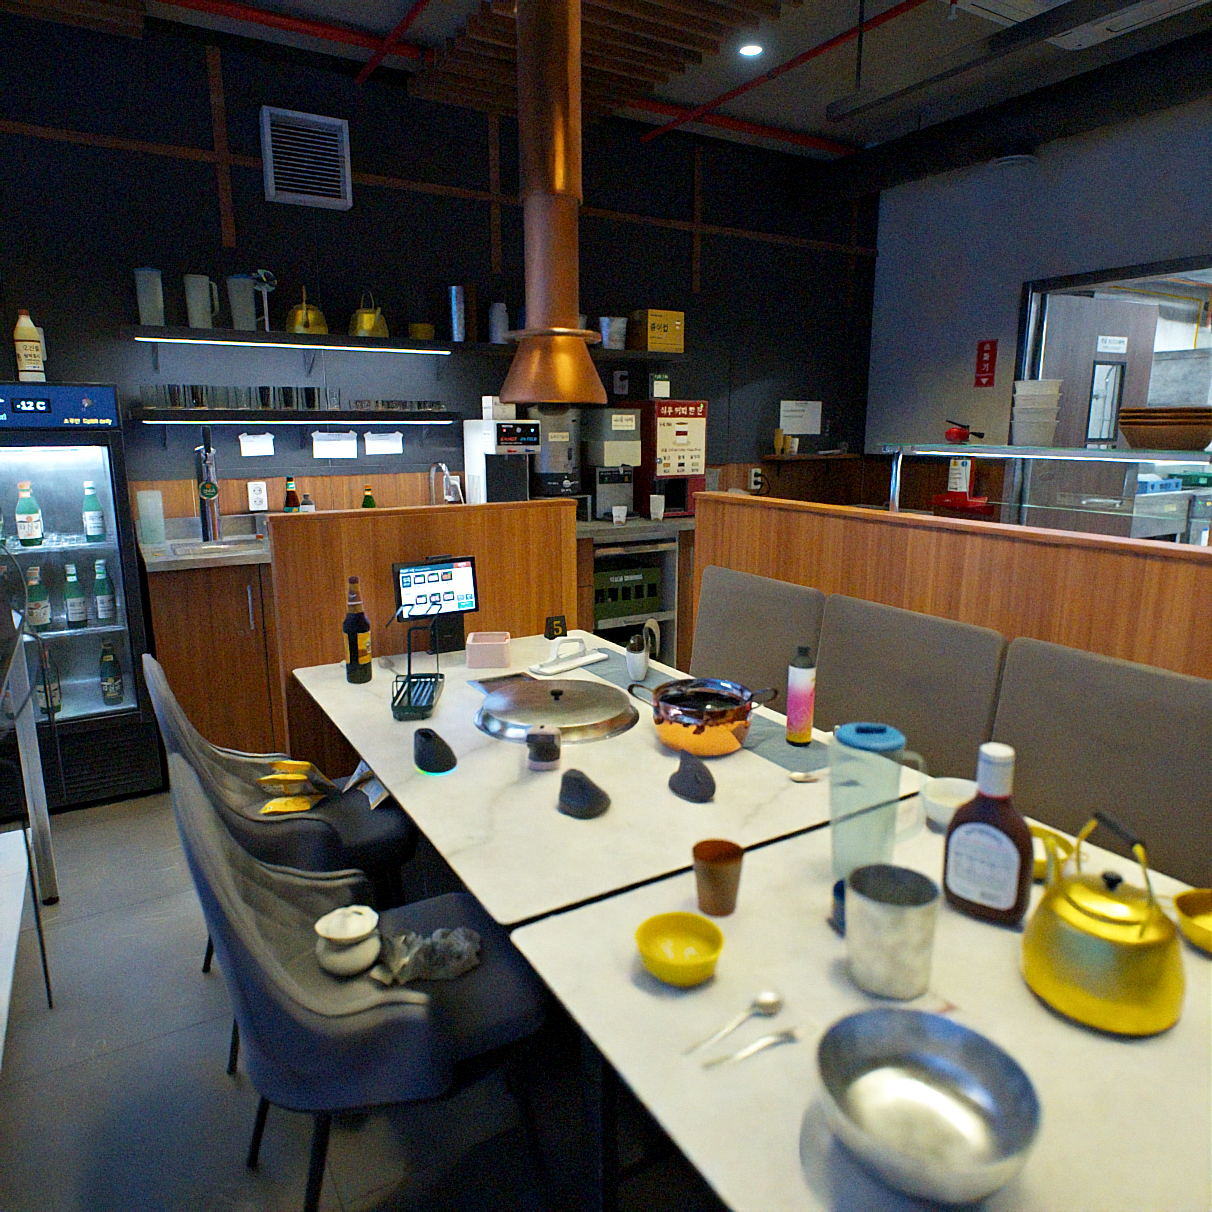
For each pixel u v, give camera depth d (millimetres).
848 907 1017
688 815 1459
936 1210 728
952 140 3993
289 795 2075
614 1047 917
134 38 3180
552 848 1345
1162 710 1698
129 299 3385
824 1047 823
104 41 3202
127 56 3246
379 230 3828
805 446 5373
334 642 2364
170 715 1712
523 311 4069
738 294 4904
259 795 2154
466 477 4185
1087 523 5048
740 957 1072
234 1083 1823
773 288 5026
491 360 4206
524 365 1728
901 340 5305
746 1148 790
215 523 3408
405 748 1756
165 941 2321
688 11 2965
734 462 5092
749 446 5140
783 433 5259
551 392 1699
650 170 4475
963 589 2093
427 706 1916
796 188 4867
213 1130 1702
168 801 3176
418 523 2429
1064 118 3563
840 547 2427
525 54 1636
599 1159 1197
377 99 3729
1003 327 4712
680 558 4285
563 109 1647
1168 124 3913
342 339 3577
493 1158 1639
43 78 3129
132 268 3373
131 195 3329
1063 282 4390
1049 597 1904
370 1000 1242
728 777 1615
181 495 3602
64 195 3221
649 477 4360
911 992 987
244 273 3579
